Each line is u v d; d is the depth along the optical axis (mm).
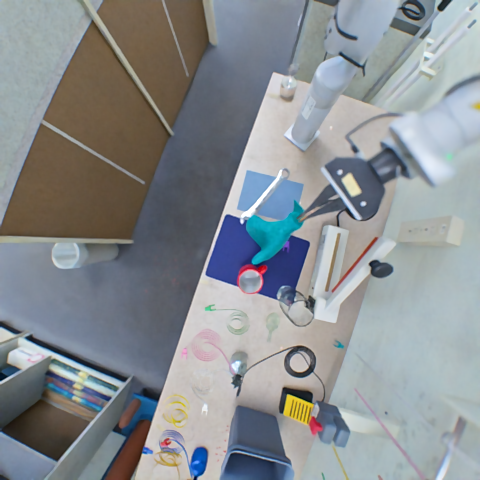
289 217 316
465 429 222
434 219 351
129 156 1112
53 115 646
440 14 531
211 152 1457
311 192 530
